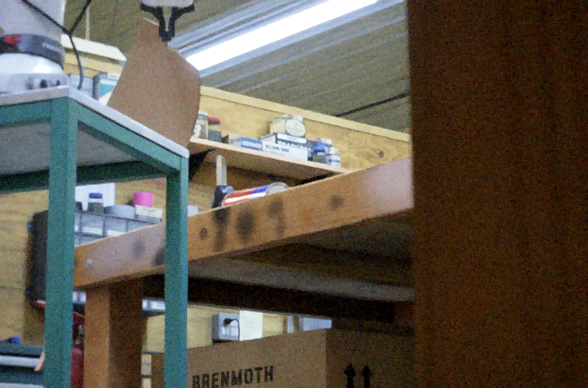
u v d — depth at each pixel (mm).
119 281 2909
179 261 2198
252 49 9394
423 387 460
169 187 2232
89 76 5645
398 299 3548
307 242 2804
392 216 2316
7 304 5217
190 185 5887
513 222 441
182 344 2177
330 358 2677
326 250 2872
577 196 424
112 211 5444
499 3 459
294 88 10210
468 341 448
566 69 434
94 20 8816
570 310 420
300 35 9135
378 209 2324
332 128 6496
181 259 2201
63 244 1872
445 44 474
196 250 2677
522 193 440
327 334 2682
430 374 458
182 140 2854
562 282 424
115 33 9055
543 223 432
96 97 5490
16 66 2074
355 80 10069
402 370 2798
